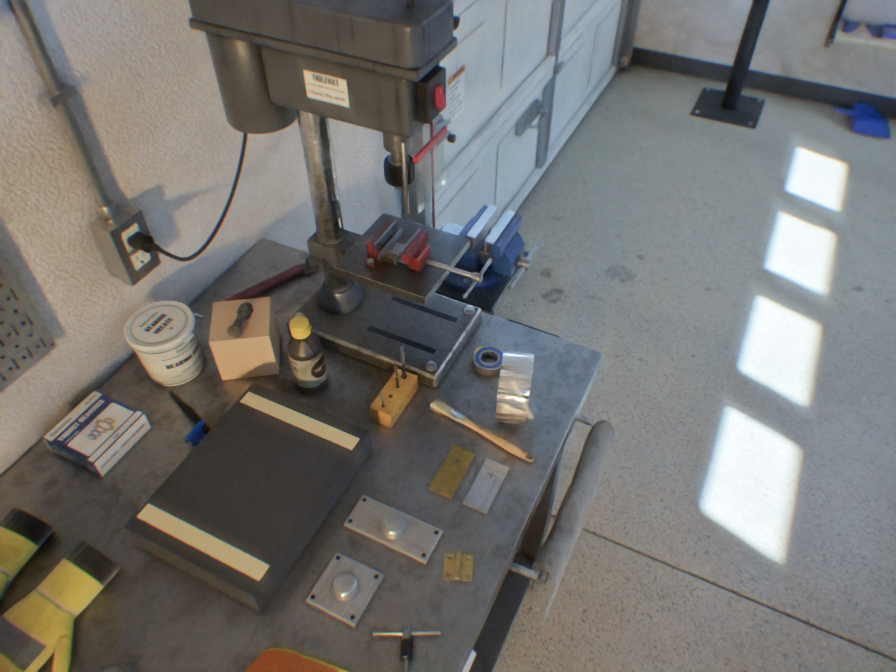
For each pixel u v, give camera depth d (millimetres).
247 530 983
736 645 1803
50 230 1056
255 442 1089
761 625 1840
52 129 1006
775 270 2851
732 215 3114
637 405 2355
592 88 3821
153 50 1122
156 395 1223
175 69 1176
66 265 1102
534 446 1152
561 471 2170
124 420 1135
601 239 2988
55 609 925
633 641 1809
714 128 3650
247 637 933
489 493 1082
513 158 2916
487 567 1004
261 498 1019
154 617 951
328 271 1277
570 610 1865
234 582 931
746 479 2153
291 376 1256
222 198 1388
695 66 4027
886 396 2388
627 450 2227
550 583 1917
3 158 954
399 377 1208
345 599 959
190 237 1340
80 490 1089
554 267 2857
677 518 2058
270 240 1531
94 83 1044
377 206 2006
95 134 1074
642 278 2812
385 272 1153
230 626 943
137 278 1183
